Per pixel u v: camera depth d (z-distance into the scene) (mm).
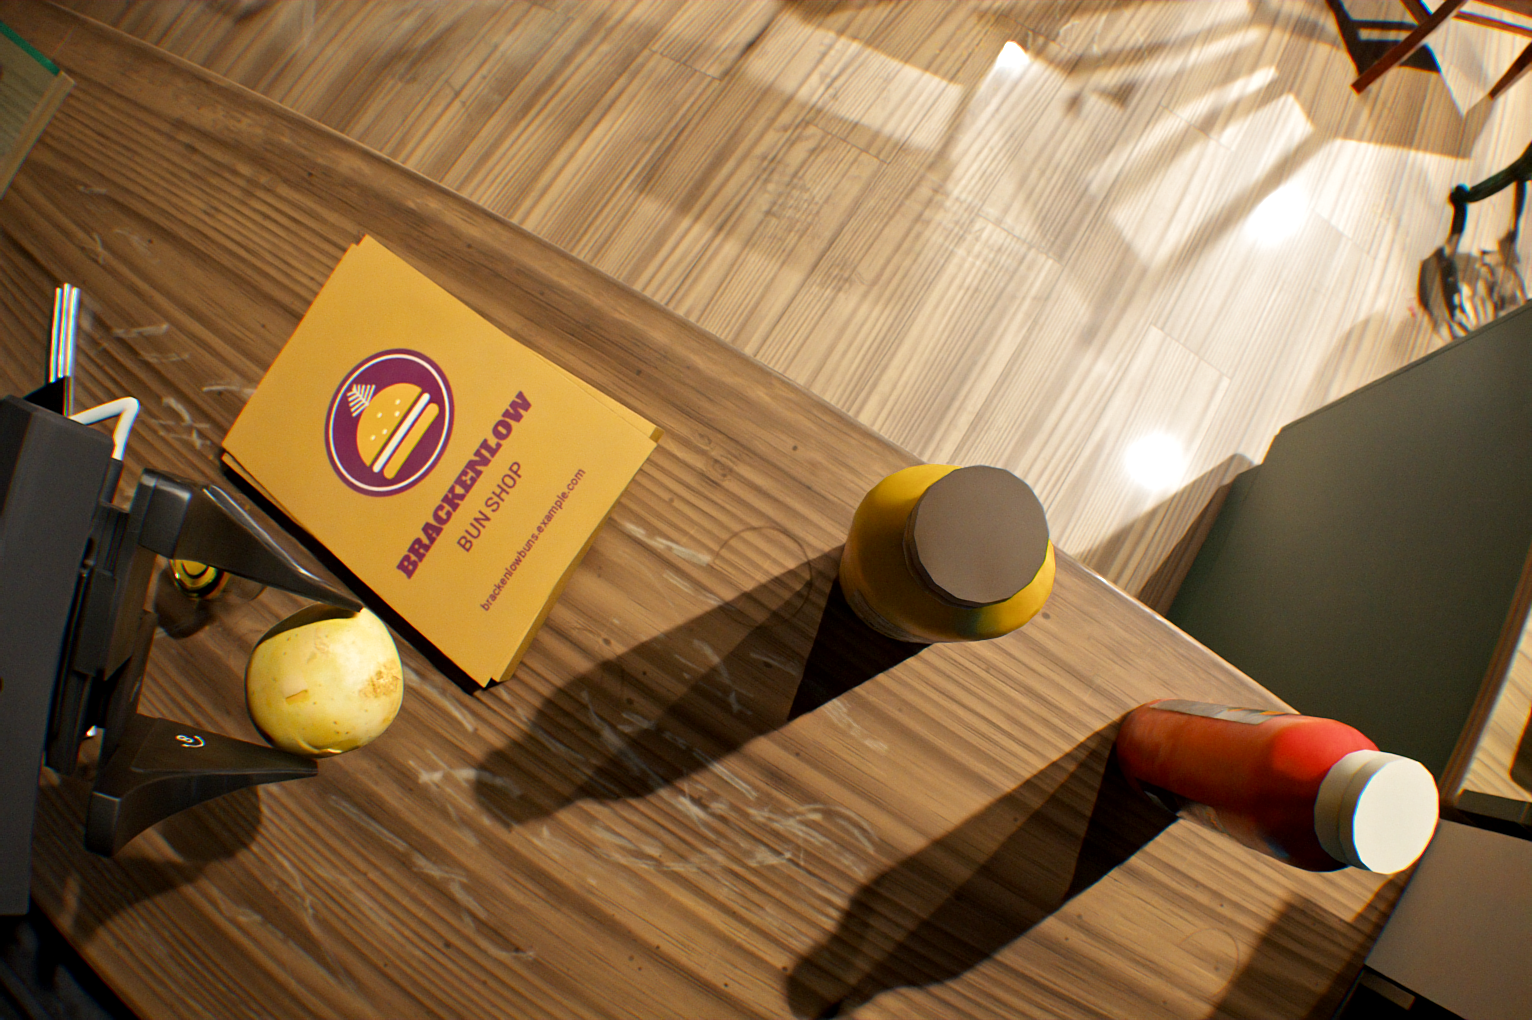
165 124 595
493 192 1542
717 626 553
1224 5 1563
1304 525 1092
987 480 301
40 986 1423
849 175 1532
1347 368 1494
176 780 240
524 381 551
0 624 142
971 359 1502
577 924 539
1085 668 548
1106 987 531
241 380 572
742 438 562
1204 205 1522
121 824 205
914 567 312
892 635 490
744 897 540
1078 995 531
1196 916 533
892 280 1515
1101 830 539
